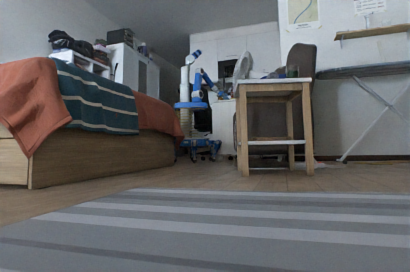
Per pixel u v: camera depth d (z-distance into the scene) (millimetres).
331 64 2682
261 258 348
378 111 2507
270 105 1989
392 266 315
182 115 2960
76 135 1262
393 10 2544
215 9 4332
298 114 1965
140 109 1830
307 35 2785
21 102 1005
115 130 1510
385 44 2539
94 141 1383
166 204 704
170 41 5610
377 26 2576
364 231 446
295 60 2041
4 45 2779
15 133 985
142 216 580
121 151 1614
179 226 501
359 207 619
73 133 1244
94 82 1368
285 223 506
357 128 2552
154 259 351
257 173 1551
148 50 5771
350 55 2632
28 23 3063
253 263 334
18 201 795
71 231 476
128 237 441
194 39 5227
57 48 3281
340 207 625
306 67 2052
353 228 464
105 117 1424
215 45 5059
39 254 372
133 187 1066
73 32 3748
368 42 2589
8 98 976
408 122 2228
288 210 609
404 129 2424
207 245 400
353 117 2572
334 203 670
